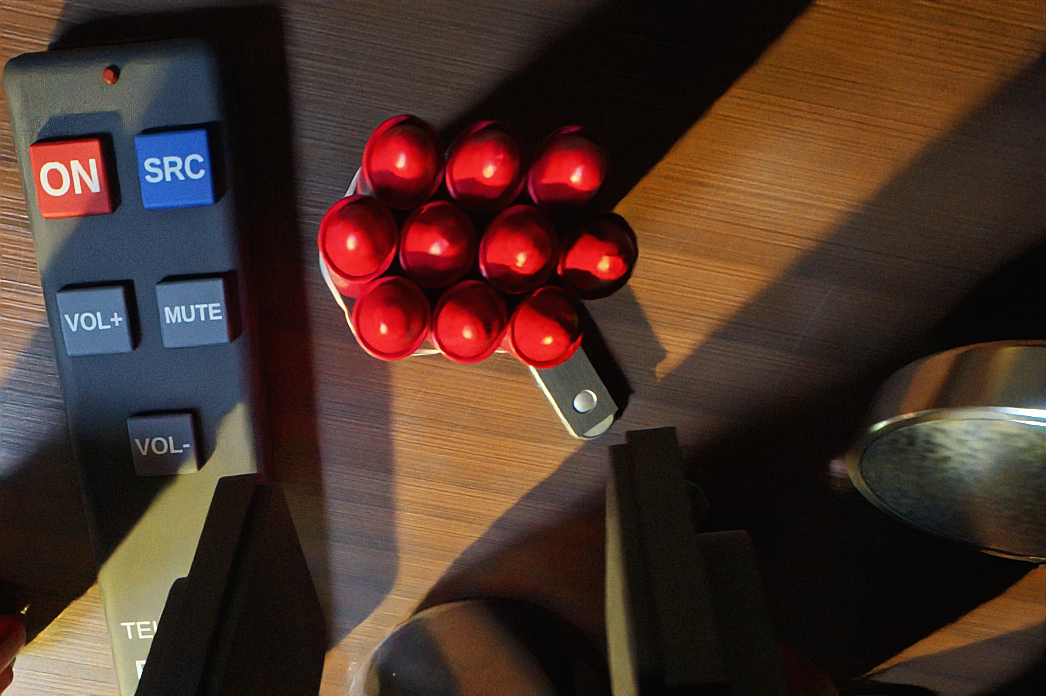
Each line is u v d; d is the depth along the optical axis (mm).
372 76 210
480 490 250
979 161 214
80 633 271
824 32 205
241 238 210
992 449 195
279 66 210
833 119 212
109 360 220
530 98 211
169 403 224
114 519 237
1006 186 216
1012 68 207
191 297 211
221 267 211
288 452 247
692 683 76
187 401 224
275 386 240
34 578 264
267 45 208
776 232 222
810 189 218
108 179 202
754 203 219
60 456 249
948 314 228
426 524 254
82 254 211
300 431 244
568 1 204
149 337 218
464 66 209
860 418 239
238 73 211
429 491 250
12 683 278
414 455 246
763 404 238
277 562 110
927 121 211
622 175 217
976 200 218
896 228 221
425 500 251
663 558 86
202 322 213
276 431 245
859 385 236
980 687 270
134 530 238
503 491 250
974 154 214
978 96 209
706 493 248
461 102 212
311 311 232
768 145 214
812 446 243
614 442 243
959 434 195
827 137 213
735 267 225
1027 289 225
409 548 257
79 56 195
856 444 216
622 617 95
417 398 240
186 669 90
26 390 242
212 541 103
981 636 264
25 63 196
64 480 252
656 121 213
